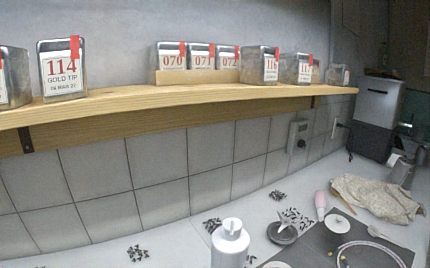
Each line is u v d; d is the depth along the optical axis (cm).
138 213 46.4
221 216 56.1
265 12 50.3
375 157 83.9
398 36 117.2
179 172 49.4
